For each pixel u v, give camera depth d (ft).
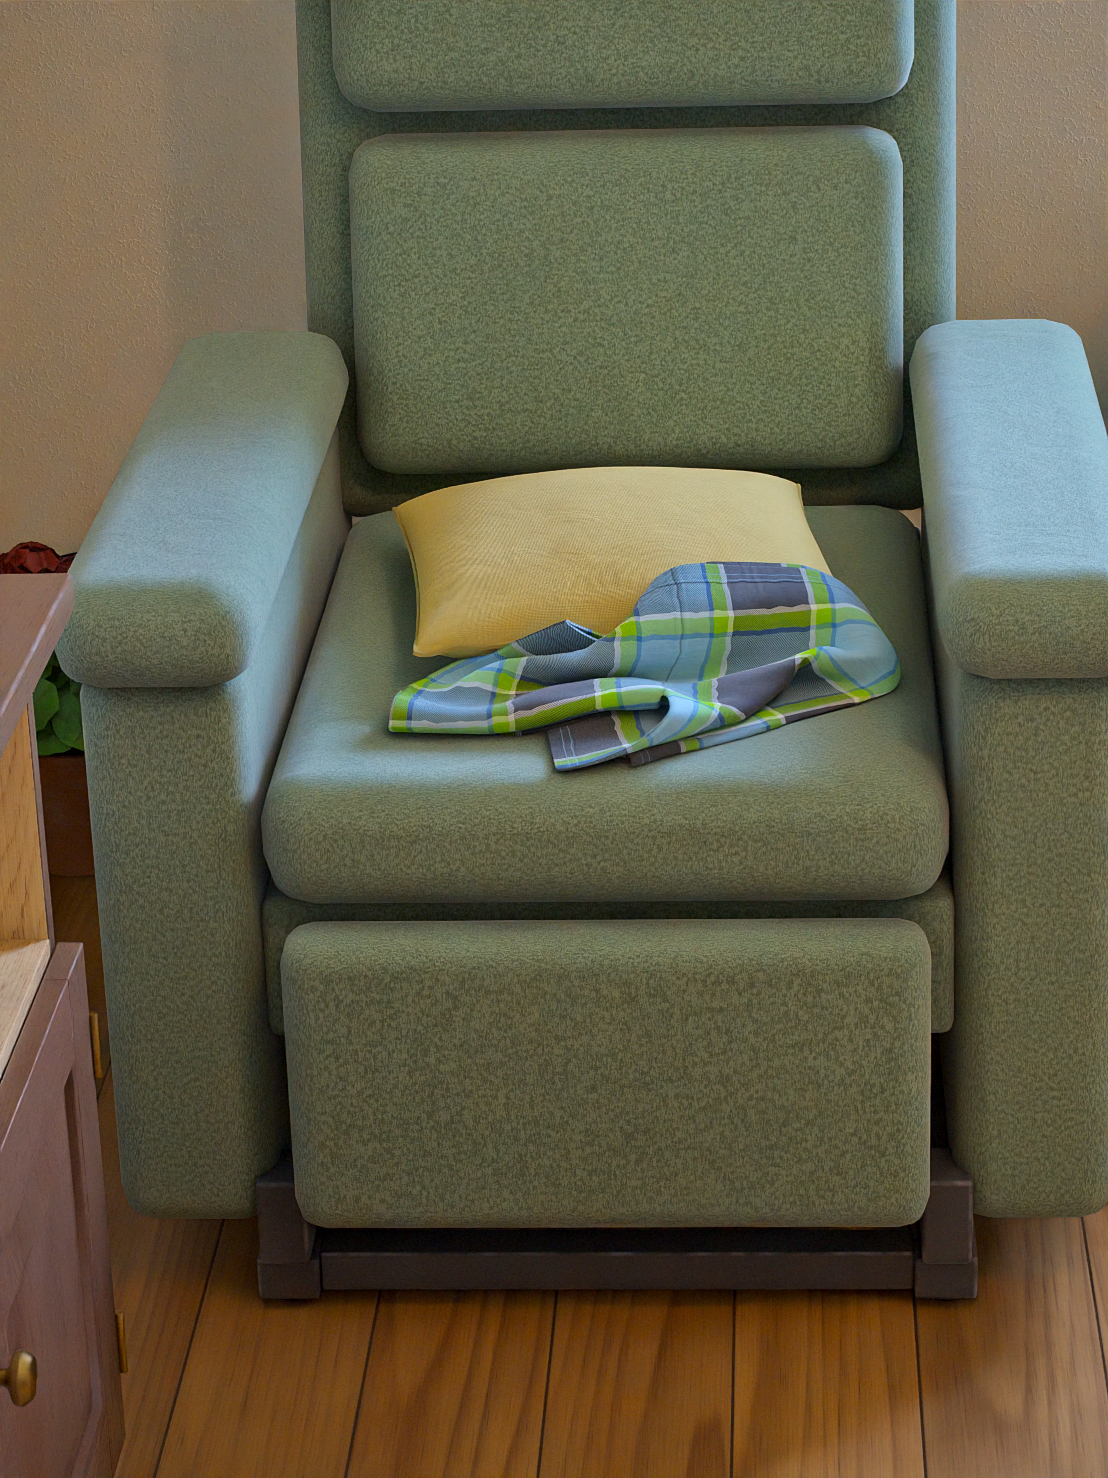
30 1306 8.008
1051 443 10.069
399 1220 9.764
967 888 9.544
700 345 11.193
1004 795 9.411
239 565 9.440
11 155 12.619
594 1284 10.041
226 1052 9.796
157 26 12.429
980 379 10.625
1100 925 9.544
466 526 10.381
